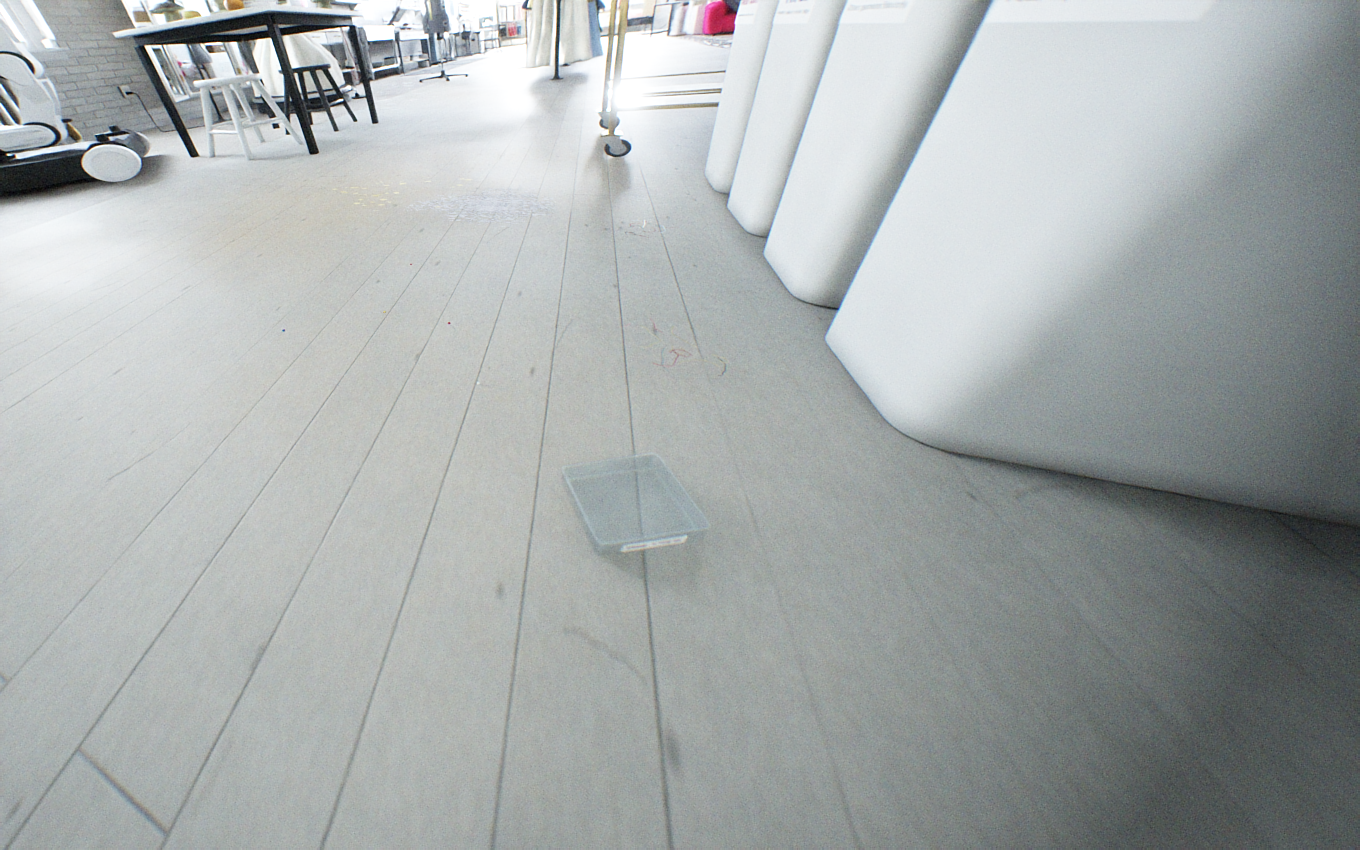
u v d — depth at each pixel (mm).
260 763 245
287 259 866
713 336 525
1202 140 207
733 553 314
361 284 739
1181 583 272
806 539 317
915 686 244
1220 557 281
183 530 375
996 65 298
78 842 226
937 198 344
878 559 301
